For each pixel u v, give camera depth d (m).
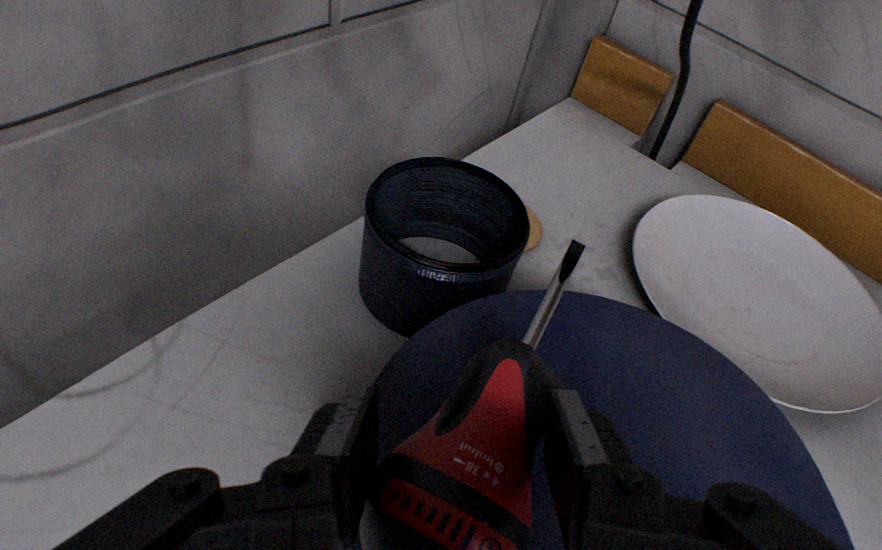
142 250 0.304
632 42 0.481
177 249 0.324
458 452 0.127
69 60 0.213
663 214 0.404
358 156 0.408
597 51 0.490
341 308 0.312
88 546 0.077
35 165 0.227
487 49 0.460
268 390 0.270
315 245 0.340
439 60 0.416
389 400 0.197
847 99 0.394
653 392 0.221
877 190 0.405
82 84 0.223
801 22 0.389
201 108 0.279
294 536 0.075
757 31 0.412
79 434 0.238
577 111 0.514
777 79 0.419
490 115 0.536
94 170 0.252
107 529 0.081
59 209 0.249
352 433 0.115
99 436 0.239
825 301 0.384
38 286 0.262
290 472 0.097
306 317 0.303
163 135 0.271
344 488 0.108
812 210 0.436
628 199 0.435
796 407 0.302
